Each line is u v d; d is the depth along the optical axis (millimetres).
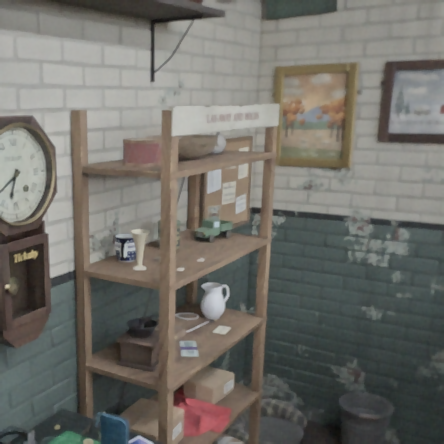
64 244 2177
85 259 2212
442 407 3168
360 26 3000
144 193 2560
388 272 3175
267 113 2470
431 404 3197
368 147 3098
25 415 2137
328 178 3250
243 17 3091
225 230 2694
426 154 2956
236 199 3298
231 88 3095
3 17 1793
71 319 2278
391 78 2943
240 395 2855
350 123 3096
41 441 2048
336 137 3165
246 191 3397
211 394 2747
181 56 2650
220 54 2941
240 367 3752
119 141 2360
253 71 3280
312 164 3252
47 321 2162
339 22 3050
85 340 2286
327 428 3522
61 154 2096
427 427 3235
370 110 3055
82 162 2118
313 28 3128
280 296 3553
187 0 2230
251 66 3257
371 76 3018
